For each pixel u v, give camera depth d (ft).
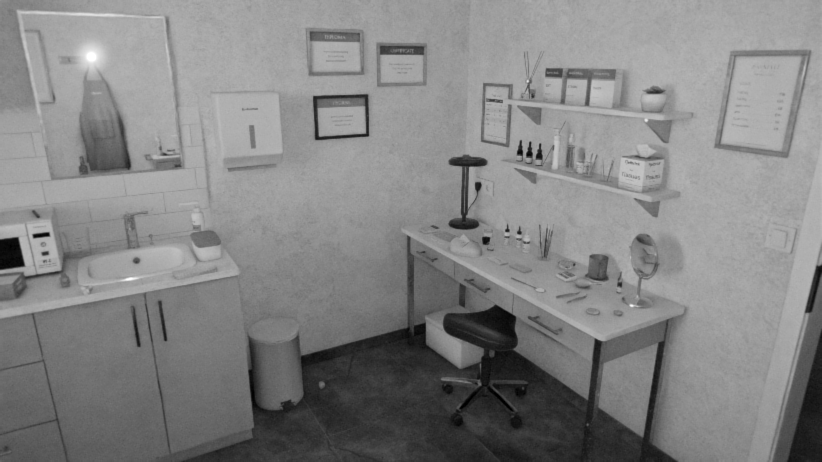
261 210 9.003
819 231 5.496
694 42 6.377
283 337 8.600
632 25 7.062
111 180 7.751
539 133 8.865
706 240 6.619
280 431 8.400
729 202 6.301
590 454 6.910
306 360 10.172
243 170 8.414
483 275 8.114
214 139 8.333
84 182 7.590
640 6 6.920
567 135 8.338
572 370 9.031
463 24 9.975
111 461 7.043
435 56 9.862
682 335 7.110
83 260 7.332
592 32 7.635
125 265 7.686
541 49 8.542
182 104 7.979
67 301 6.227
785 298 5.879
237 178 8.666
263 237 9.145
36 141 7.188
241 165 8.329
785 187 5.754
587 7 7.645
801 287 5.723
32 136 7.151
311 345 10.178
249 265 9.153
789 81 5.547
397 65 9.508
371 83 9.379
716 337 6.697
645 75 7.007
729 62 6.010
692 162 6.625
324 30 8.679
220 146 8.029
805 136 5.518
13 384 6.235
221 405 7.612
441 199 10.780
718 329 6.658
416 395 9.315
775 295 6.010
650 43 6.876
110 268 7.577
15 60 6.880
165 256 7.897
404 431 8.408
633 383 7.945
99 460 6.962
